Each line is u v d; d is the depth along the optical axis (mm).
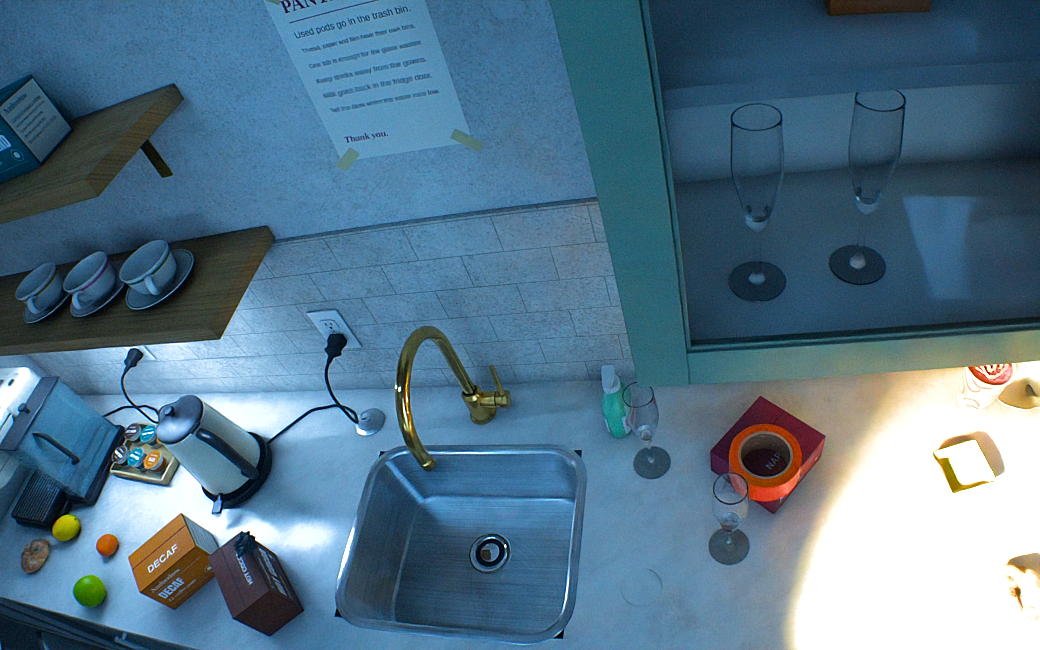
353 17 738
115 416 1563
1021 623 747
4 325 1107
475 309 1133
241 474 1249
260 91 836
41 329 1048
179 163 955
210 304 935
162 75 825
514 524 1281
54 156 795
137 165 966
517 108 820
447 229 990
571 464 1158
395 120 855
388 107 839
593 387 1247
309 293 1157
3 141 748
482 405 1217
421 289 1109
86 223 1094
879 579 867
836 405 1081
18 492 1468
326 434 1338
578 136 843
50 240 1148
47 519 1318
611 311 1092
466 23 733
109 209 1057
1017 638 747
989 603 790
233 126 888
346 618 1045
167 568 1074
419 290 1112
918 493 933
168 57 800
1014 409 969
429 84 805
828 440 1042
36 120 779
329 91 827
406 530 1318
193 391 1528
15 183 778
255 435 1359
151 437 1399
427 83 804
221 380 1461
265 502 1256
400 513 1305
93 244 1141
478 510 1323
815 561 915
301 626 1053
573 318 1119
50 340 1012
